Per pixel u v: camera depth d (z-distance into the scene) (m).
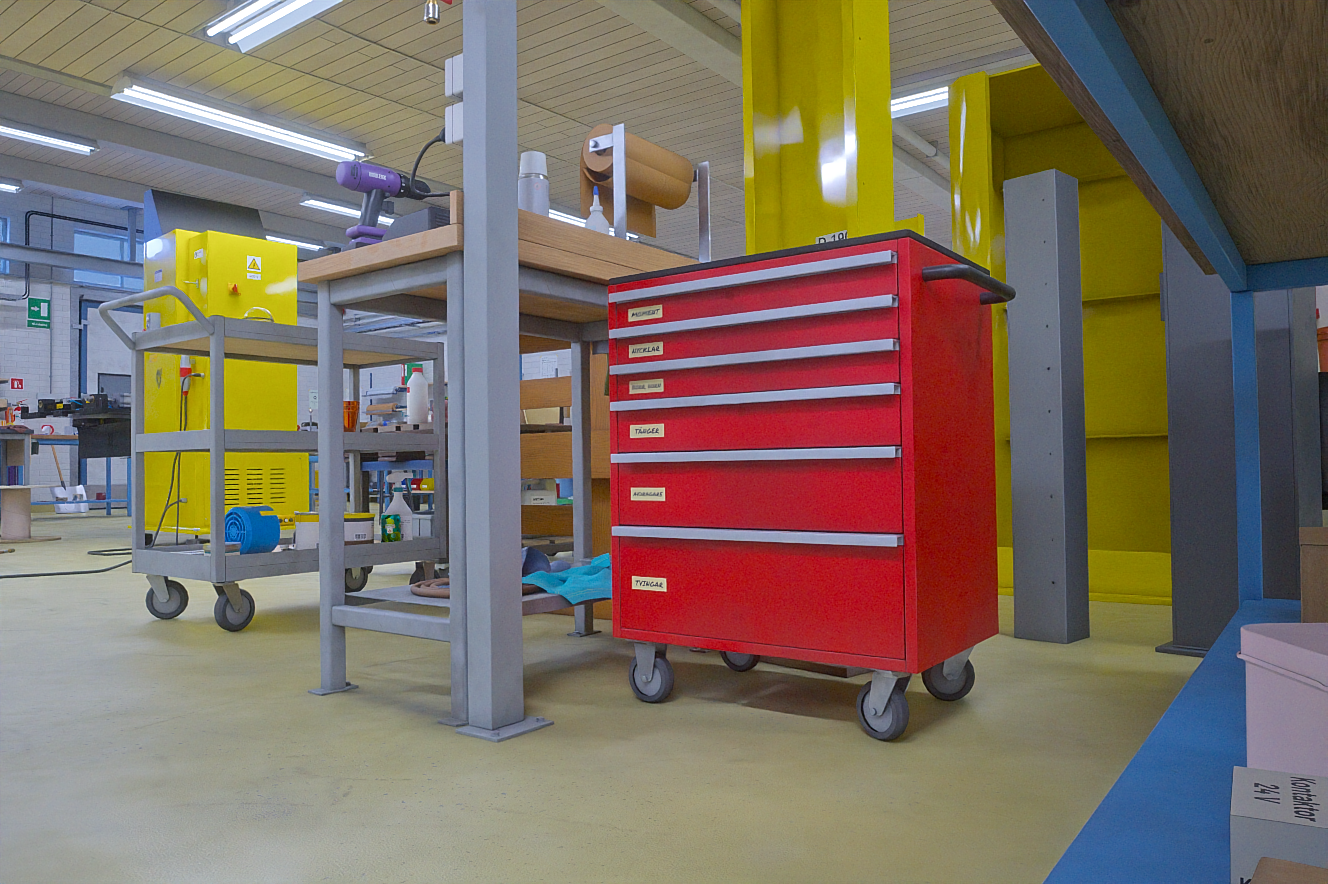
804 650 1.593
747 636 1.660
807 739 1.570
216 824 1.214
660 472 1.777
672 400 1.733
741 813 1.238
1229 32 0.826
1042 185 2.390
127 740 1.601
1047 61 0.889
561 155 6.497
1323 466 2.310
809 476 1.591
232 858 1.106
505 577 1.664
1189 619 2.192
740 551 1.671
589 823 1.211
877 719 1.557
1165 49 0.862
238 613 2.715
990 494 1.788
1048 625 2.374
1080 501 2.410
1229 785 0.788
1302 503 2.049
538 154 1.914
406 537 3.257
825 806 1.258
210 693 1.945
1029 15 0.796
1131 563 3.043
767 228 2.436
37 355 11.603
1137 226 3.713
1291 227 1.533
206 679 2.078
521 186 1.911
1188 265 2.198
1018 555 2.436
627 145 2.166
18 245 11.235
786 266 1.595
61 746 1.565
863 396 1.535
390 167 6.676
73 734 1.638
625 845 1.138
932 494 1.542
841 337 1.558
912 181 6.869
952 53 4.936
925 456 1.521
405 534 3.254
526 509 3.218
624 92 5.414
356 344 3.021
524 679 2.053
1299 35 0.831
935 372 1.568
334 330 1.972
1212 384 2.159
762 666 2.151
